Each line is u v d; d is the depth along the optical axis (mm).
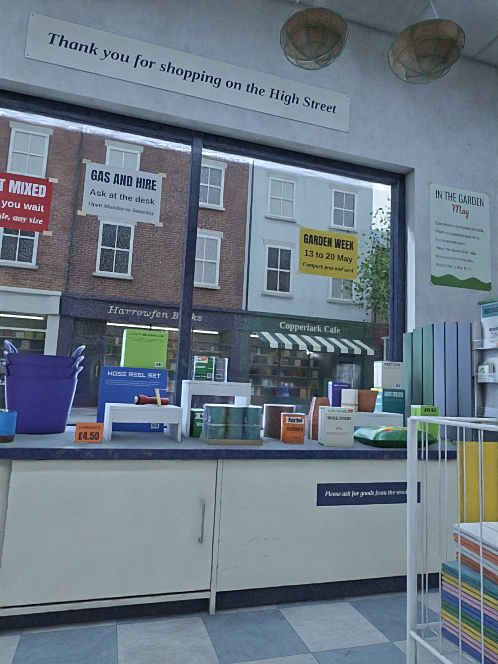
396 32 3085
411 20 2980
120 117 2582
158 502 1659
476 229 3138
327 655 1451
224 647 1468
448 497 2026
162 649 1441
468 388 2275
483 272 3116
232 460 1755
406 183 3114
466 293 3054
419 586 1981
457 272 3049
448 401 2400
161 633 1533
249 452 1764
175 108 2578
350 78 2959
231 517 1730
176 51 2612
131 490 1636
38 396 1904
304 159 2909
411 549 745
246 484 1761
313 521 1826
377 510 1916
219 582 1692
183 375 2531
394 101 3045
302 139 2803
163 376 2270
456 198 3114
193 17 2672
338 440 2001
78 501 1581
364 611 1755
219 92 2666
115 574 1591
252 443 1900
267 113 2746
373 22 3011
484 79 3311
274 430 2172
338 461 1886
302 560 1795
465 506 797
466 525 740
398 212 3081
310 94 2850
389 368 2652
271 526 1773
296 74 2840
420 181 3039
